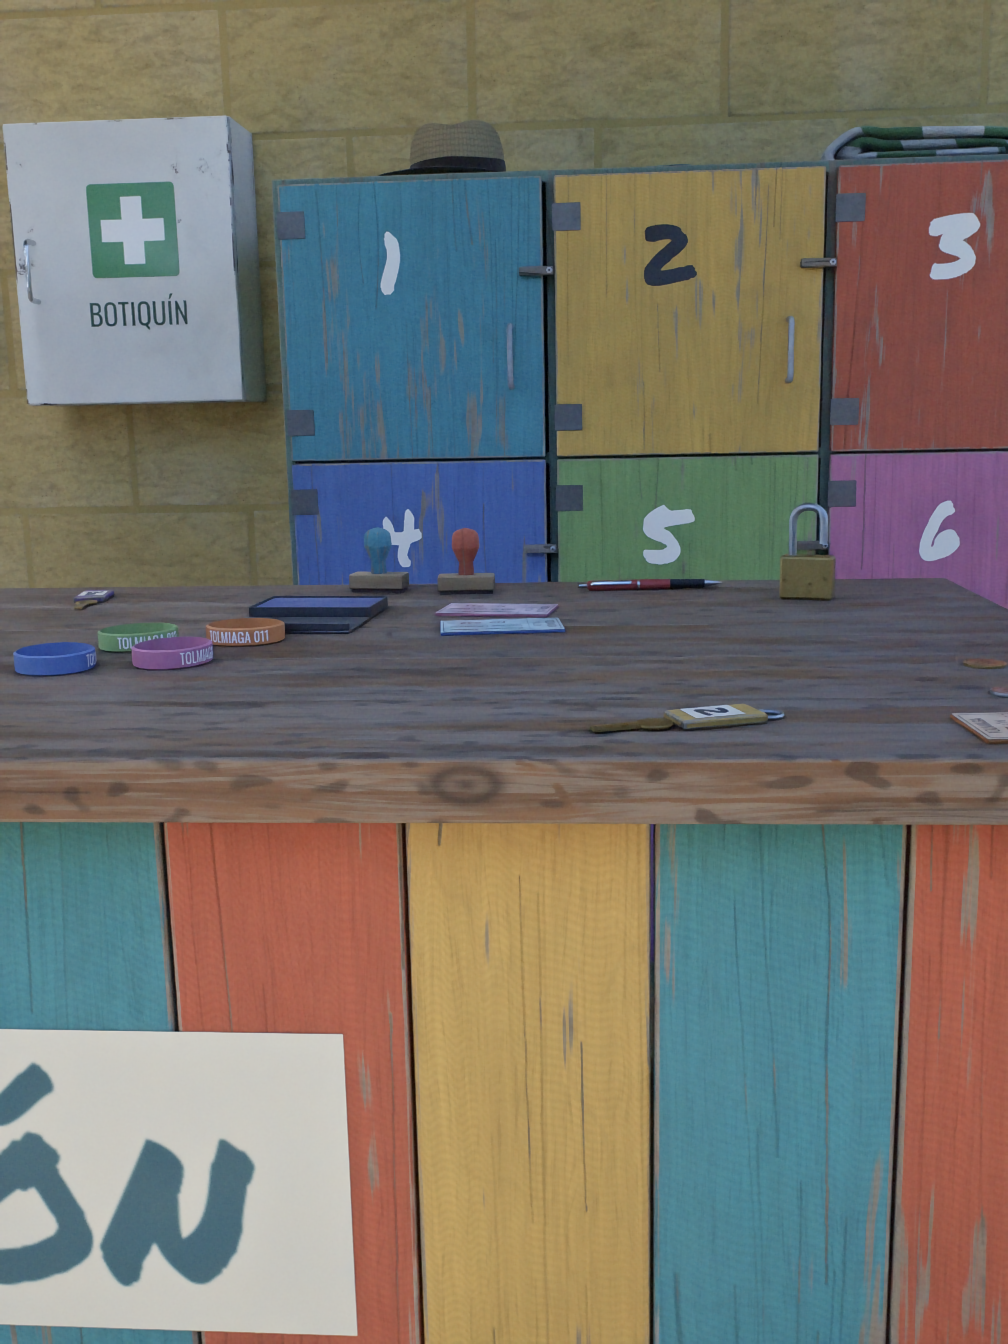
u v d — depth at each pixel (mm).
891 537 2034
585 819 681
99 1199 802
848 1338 784
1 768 699
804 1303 782
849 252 1956
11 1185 805
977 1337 778
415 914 751
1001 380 1976
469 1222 787
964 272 1949
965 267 1948
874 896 729
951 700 786
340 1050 770
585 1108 767
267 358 2484
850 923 733
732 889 734
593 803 679
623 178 1959
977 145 2018
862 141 2041
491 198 1978
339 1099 777
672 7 2313
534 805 681
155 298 2315
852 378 1992
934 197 1933
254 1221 797
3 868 764
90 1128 793
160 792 695
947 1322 777
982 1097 748
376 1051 770
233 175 2279
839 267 1961
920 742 691
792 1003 745
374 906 752
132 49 2393
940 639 987
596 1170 774
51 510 2575
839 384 1995
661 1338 793
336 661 950
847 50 2305
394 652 981
